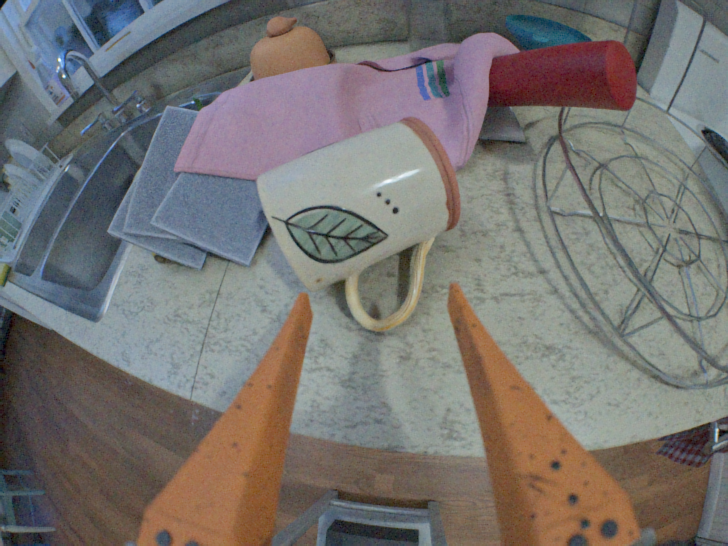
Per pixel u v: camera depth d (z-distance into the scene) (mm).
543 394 157
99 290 258
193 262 232
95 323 240
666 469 612
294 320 100
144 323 227
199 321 218
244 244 230
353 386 179
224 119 244
